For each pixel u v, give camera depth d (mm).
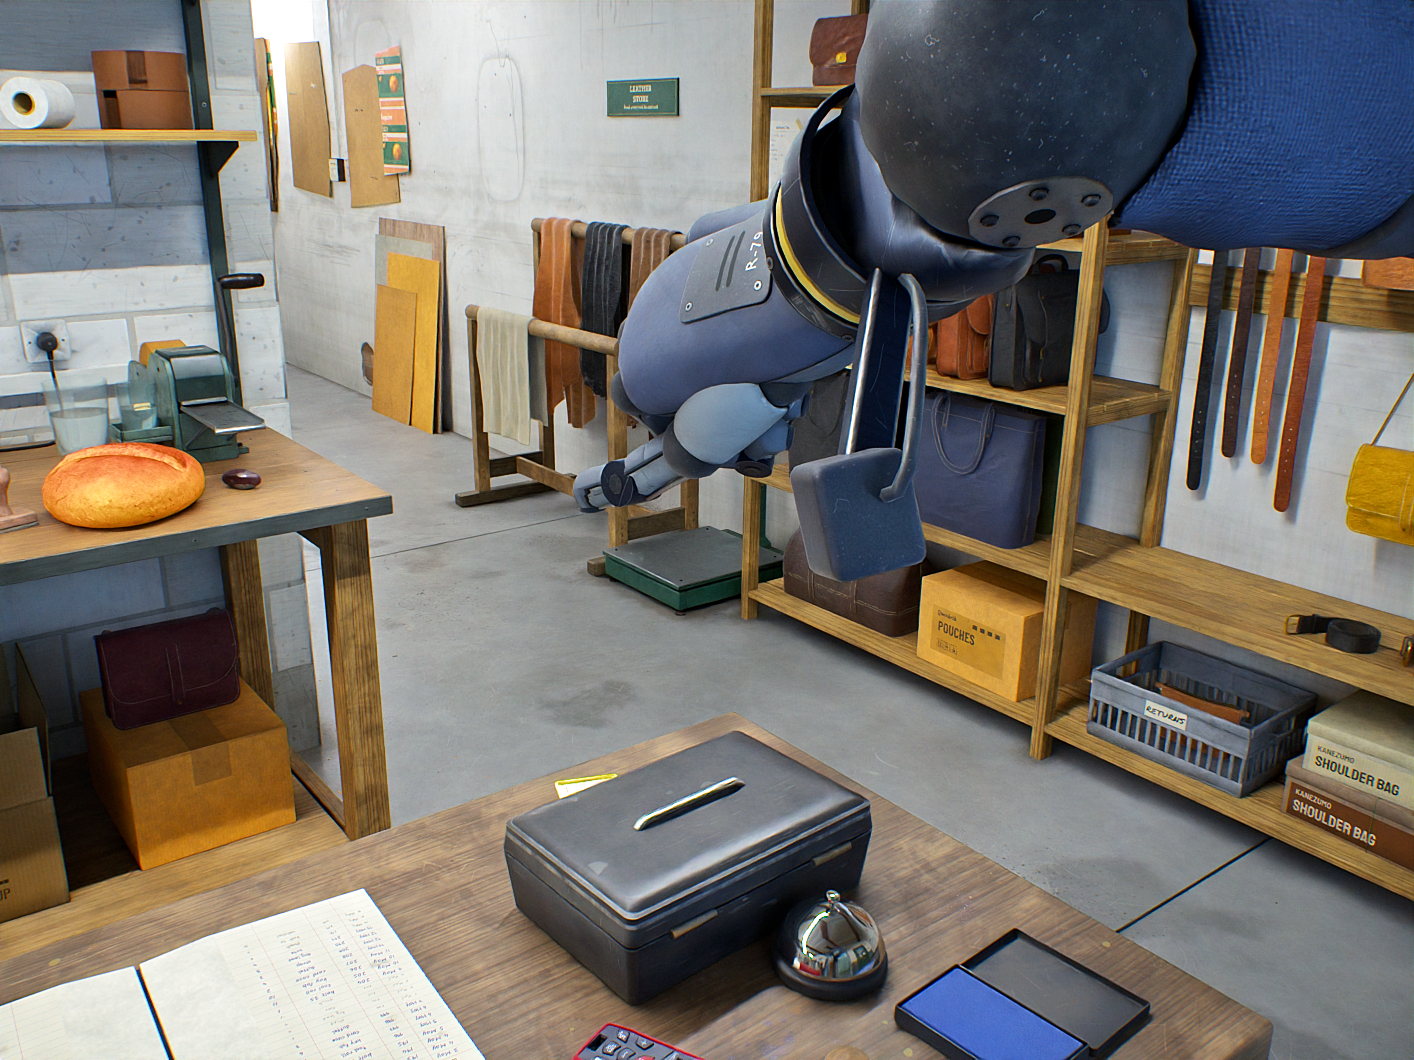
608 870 877
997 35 244
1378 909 2513
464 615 3999
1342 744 2536
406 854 1041
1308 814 2626
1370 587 2775
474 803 1121
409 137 6226
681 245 4272
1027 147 250
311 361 7939
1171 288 3031
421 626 3908
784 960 882
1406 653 2448
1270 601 2805
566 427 5497
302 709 3093
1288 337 2821
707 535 4453
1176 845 2734
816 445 3640
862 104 274
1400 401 2563
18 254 2462
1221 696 3124
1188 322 2999
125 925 946
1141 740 2981
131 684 2358
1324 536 2838
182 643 2408
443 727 3249
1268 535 2946
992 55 244
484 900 980
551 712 3338
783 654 3719
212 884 2281
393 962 889
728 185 4304
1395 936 2429
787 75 3970
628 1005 864
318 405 7015
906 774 3029
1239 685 3001
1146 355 3119
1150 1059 817
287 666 3038
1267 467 2917
